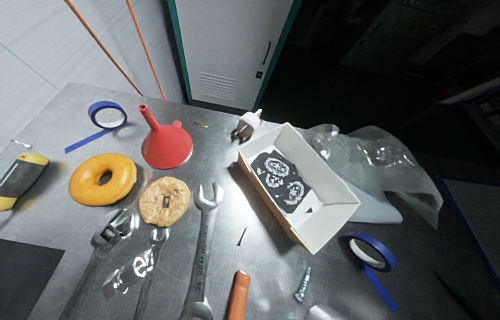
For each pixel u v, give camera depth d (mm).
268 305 220
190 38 836
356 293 240
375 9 1517
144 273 207
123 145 298
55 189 250
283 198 288
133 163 262
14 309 186
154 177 279
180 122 337
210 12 714
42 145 278
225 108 1333
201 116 354
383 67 1894
